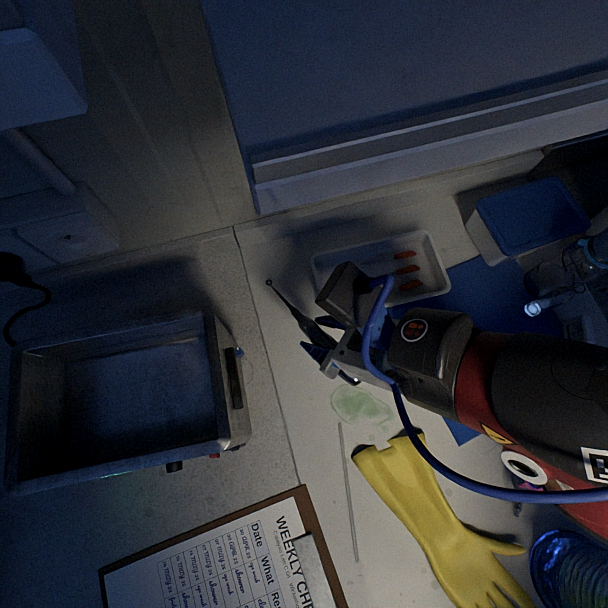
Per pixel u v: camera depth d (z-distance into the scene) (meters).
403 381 0.316
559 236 0.611
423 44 0.172
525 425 0.241
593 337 0.584
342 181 0.160
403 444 0.577
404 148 0.152
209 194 0.548
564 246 0.691
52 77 0.088
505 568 0.531
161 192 0.515
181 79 0.368
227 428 0.400
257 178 0.144
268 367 0.625
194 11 0.315
